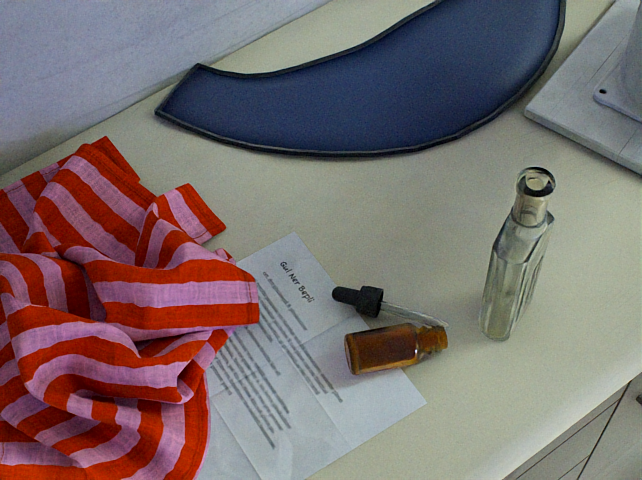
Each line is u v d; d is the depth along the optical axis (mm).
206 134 755
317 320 660
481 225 700
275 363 643
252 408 625
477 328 652
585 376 628
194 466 597
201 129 758
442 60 788
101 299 631
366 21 827
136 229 709
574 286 668
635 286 666
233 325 641
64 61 708
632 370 637
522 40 799
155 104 782
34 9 659
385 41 808
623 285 666
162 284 619
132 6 711
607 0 831
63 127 754
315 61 791
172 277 621
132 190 723
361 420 617
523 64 782
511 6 825
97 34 709
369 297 646
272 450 608
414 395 625
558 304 660
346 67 789
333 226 705
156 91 791
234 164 742
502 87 768
